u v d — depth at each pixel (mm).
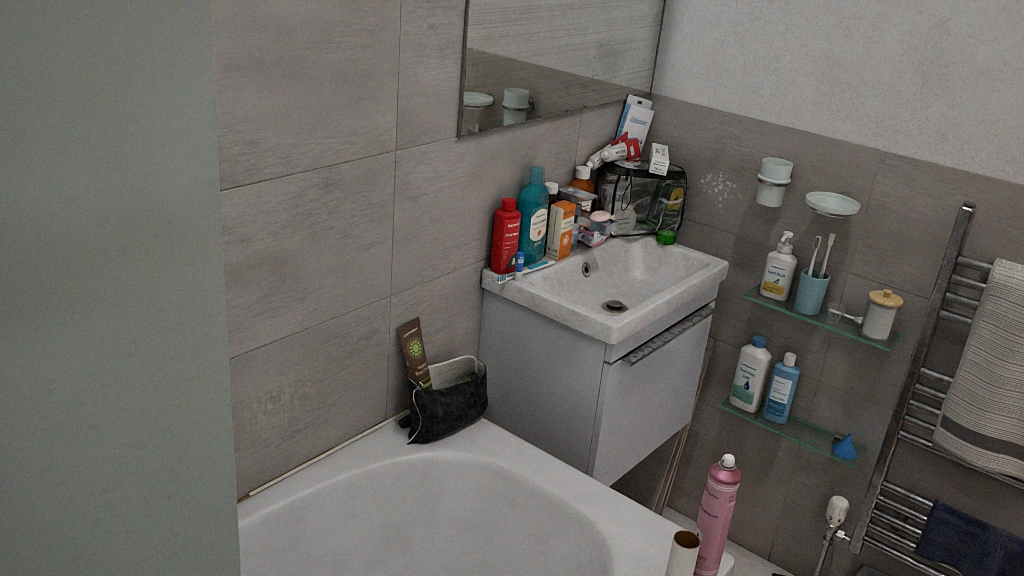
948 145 1862
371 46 1486
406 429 1852
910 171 1918
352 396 1757
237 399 1519
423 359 1841
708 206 2257
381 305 1732
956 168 1862
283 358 1572
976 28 1768
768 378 2286
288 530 1626
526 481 1742
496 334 2003
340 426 1759
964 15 1775
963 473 2030
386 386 1832
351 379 1737
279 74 1360
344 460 1738
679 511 2602
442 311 1895
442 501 1798
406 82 1579
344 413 1755
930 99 1859
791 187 2101
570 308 1815
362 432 1818
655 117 2284
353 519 1725
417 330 1836
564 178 2095
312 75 1410
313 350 1625
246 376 1518
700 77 2180
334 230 1564
